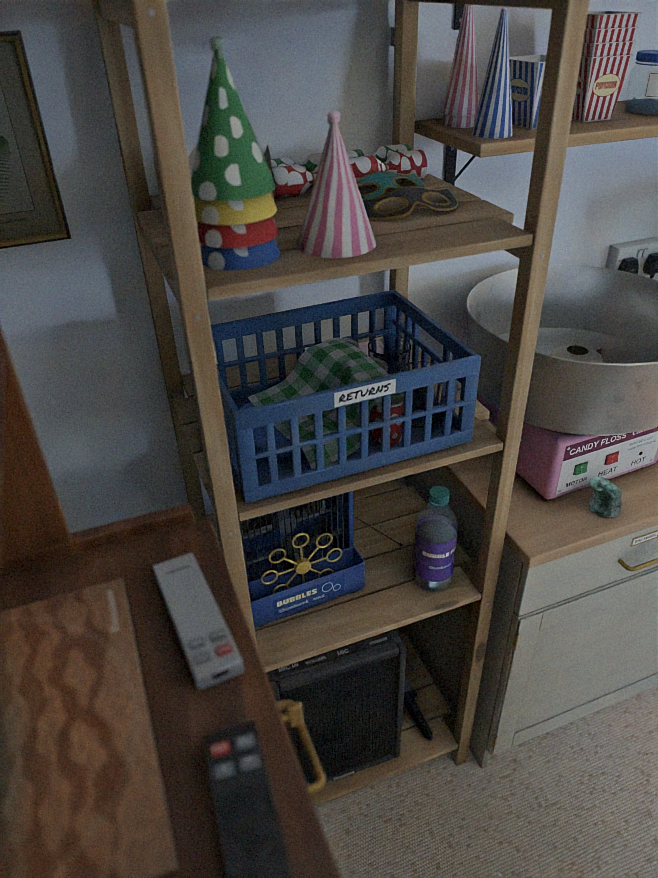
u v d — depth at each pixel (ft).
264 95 3.872
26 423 2.191
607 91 4.001
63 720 1.951
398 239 3.087
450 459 3.693
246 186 2.659
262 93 3.863
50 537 2.459
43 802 1.755
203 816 1.730
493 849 5.180
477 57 4.204
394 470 3.599
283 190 3.631
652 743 5.846
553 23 2.666
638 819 5.324
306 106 3.990
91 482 4.827
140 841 1.670
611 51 3.851
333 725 4.973
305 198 3.684
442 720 5.747
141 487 5.007
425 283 4.964
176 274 2.586
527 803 5.461
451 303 5.146
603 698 5.680
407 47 3.828
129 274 4.139
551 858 5.112
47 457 4.595
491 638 4.945
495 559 4.328
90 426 4.590
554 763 5.731
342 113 4.088
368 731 5.103
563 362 3.834
